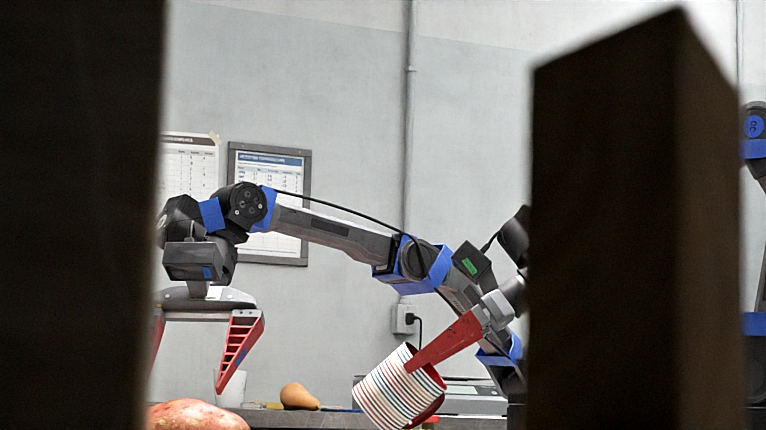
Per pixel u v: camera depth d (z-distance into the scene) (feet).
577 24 14.135
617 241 0.444
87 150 0.590
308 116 12.858
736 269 0.518
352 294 12.822
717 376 0.470
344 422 10.543
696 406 0.429
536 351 0.487
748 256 14.631
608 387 0.442
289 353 12.516
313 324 12.638
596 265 0.455
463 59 13.570
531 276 0.495
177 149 12.327
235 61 12.641
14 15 0.584
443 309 13.168
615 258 0.444
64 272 0.580
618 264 0.442
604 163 0.455
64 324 0.577
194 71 12.477
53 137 0.585
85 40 0.595
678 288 0.411
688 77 0.430
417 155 13.251
